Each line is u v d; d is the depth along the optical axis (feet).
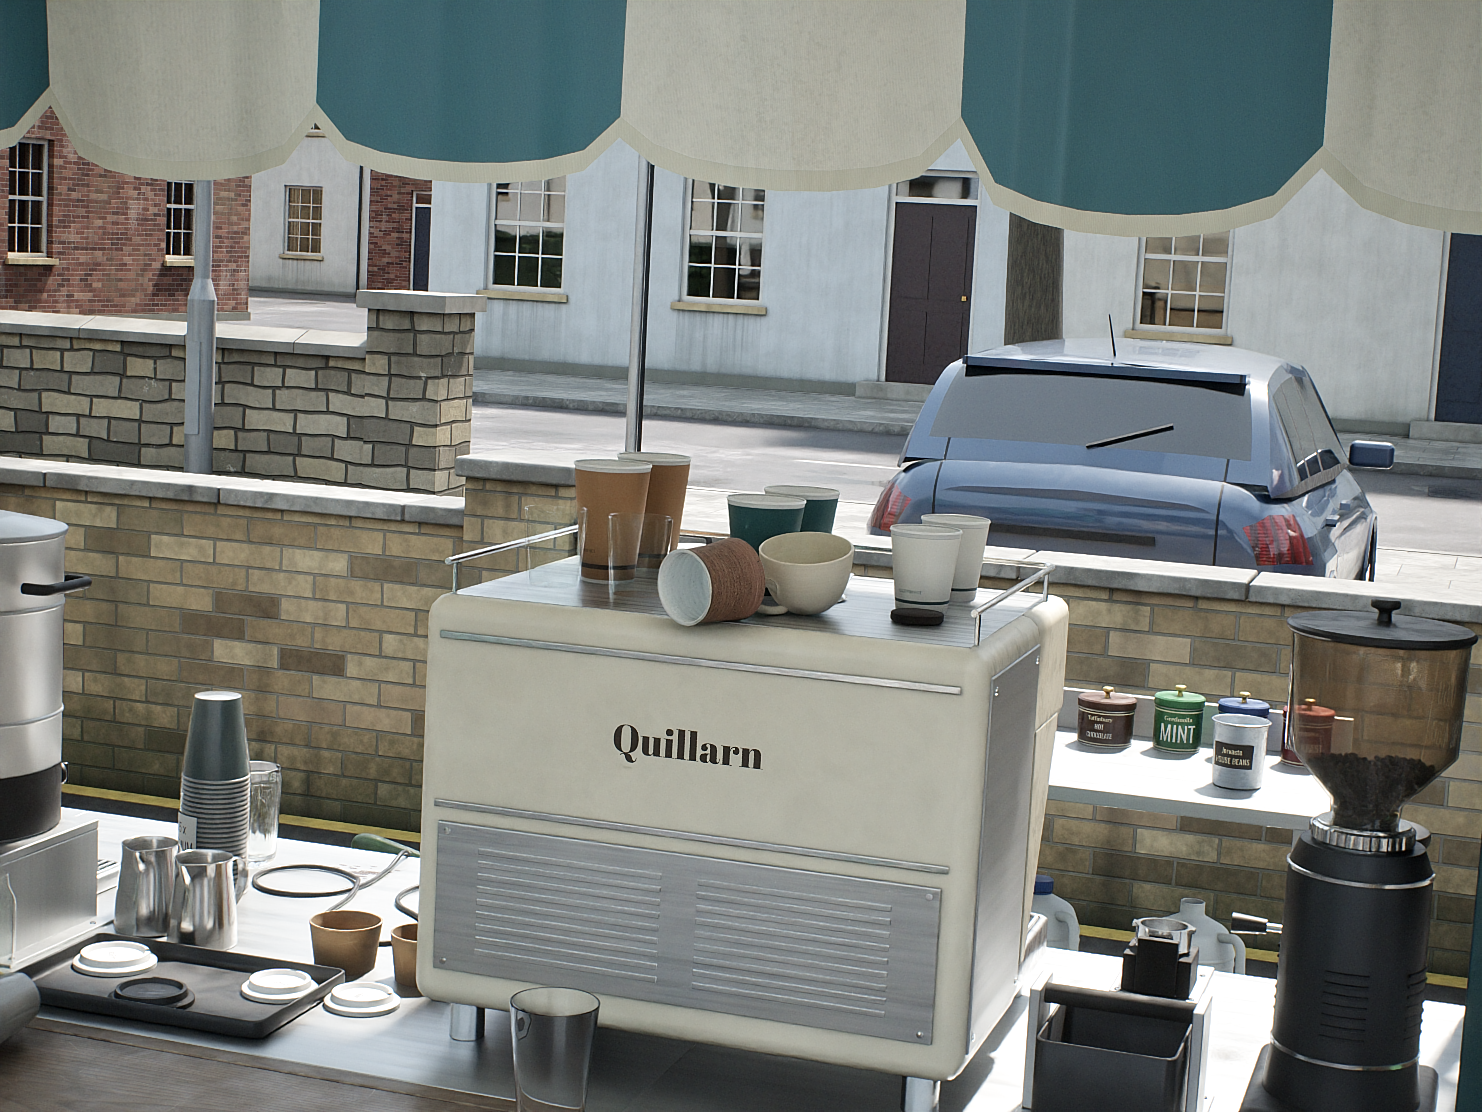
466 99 4.705
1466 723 20.128
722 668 8.138
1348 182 4.228
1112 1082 8.007
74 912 9.812
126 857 9.763
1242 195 4.273
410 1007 9.068
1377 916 7.777
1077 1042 8.628
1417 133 4.176
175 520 23.829
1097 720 15.519
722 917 8.230
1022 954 8.966
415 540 23.021
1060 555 21.613
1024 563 9.271
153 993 8.910
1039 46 4.354
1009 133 4.390
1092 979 9.875
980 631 8.284
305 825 23.113
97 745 24.398
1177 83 4.297
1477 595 20.477
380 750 23.384
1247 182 4.267
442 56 4.708
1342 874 7.797
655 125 4.567
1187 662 20.812
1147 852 21.103
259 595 23.621
